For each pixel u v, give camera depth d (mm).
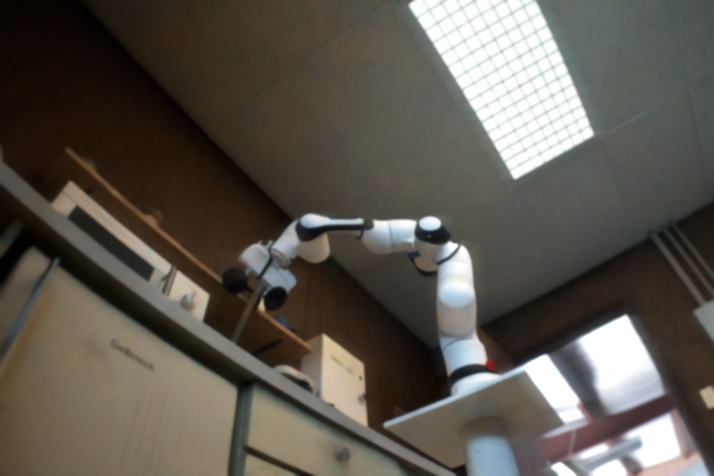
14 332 439
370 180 2395
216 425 729
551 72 2122
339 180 2375
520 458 2098
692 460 10657
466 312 1200
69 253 614
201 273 1363
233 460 750
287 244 1482
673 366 2346
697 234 2766
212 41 1803
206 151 2025
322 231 1436
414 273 2881
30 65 1197
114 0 1585
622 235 2924
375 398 2330
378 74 2031
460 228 2694
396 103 2138
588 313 2875
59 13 1402
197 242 1685
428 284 2962
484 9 1887
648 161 2550
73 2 1501
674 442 10100
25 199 546
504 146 2369
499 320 3262
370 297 2928
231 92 1973
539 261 2965
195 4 1683
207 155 2018
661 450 10404
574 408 7905
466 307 1192
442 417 964
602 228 2856
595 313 2846
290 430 886
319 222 1439
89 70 1476
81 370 545
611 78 2175
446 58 2020
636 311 2685
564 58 2075
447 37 1955
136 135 1611
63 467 447
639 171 2591
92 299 619
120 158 1474
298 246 1505
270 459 807
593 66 2123
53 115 1234
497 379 903
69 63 1381
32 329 499
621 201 2729
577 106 2261
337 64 1971
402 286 2942
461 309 1189
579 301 2988
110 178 1390
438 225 1453
